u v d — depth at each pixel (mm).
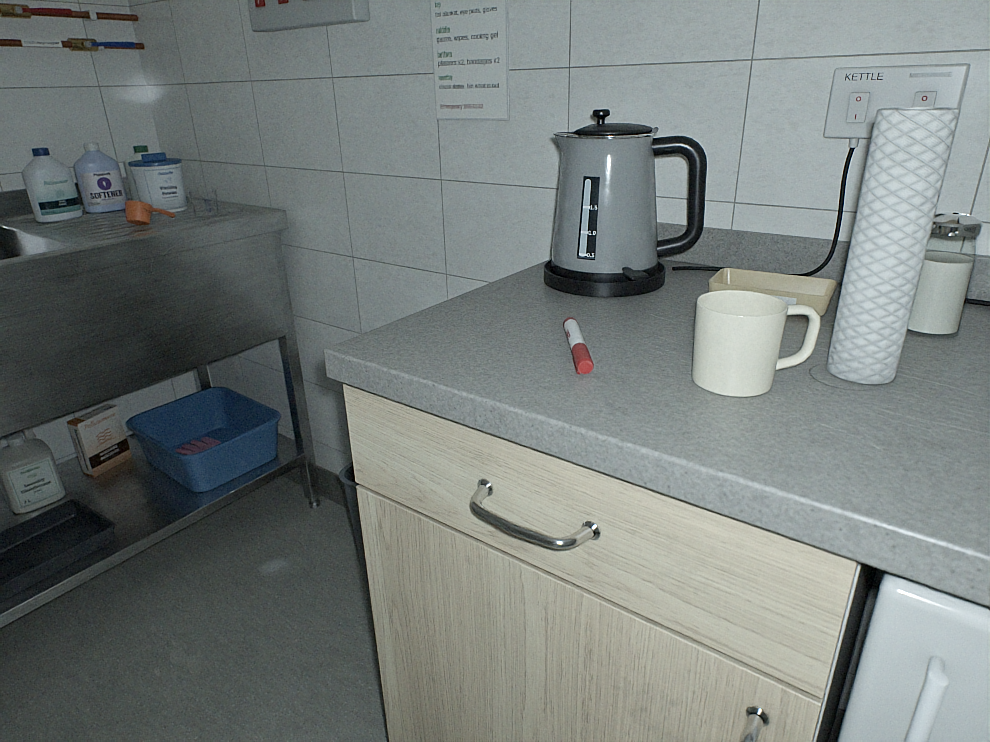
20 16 1579
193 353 1539
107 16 1727
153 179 1632
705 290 929
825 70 877
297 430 1887
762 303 642
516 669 775
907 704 490
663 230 1073
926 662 471
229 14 1559
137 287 1401
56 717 1346
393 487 801
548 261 1012
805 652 530
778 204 969
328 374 768
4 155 1648
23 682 1429
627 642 649
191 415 1997
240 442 1761
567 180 902
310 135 1531
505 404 615
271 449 1857
